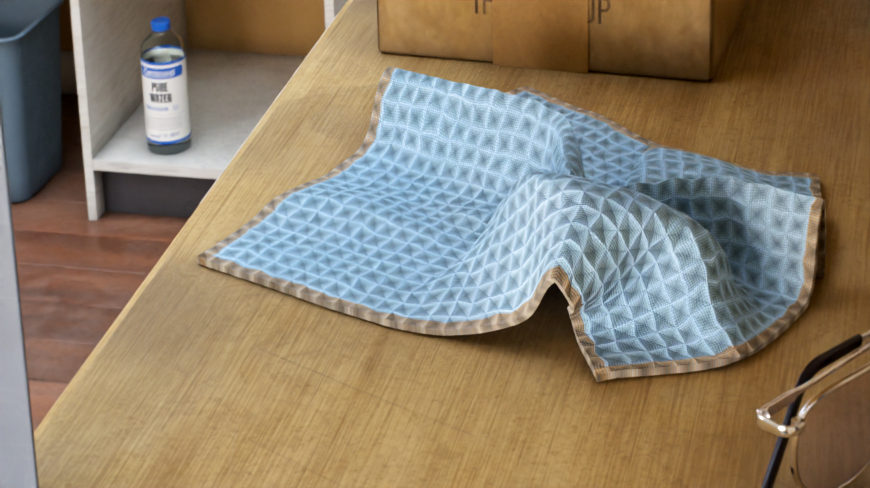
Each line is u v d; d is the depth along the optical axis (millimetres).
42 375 3658
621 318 806
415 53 1064
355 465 738
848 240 874
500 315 803
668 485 721
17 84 4162
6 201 659
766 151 953
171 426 765
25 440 687
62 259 4038
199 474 737
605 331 805
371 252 872
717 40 1025
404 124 946
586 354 794
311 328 825
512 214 829
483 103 924
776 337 805
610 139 961
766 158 946
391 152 947
